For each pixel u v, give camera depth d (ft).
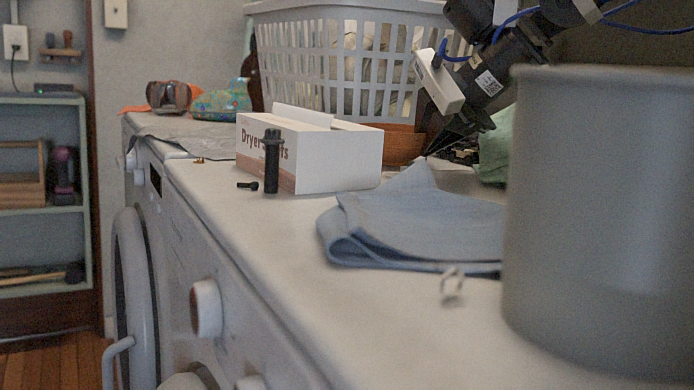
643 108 0.812
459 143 2.860
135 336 3.191
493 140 2.426
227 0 6.946
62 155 6.160
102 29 6.406
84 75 6.756
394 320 1.072
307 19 3.380
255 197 1.928
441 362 0.931
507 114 2.497
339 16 3.117
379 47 3.216
